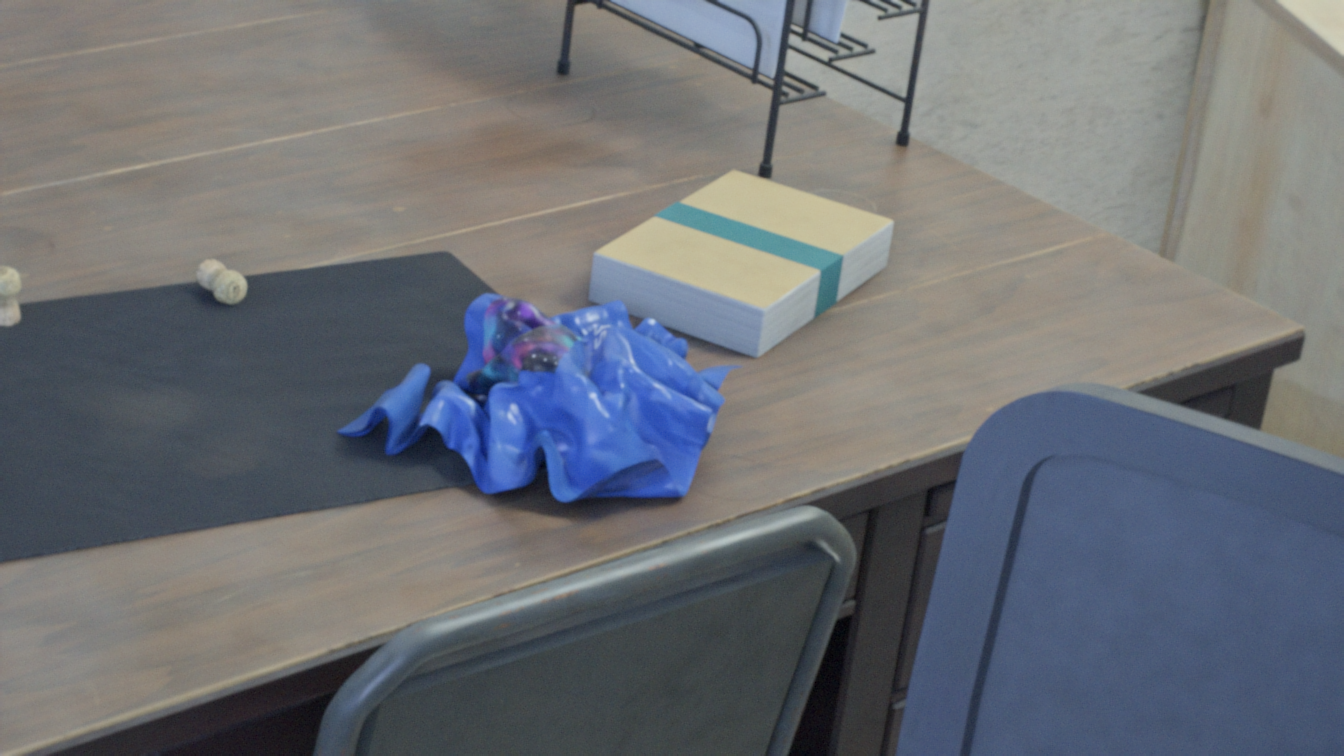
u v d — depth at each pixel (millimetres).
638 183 2567
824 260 2360
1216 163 3532
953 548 1554
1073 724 1573
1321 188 3287
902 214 2576
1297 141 3340
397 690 1757
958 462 2204
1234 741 1544
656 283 2304
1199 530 1530
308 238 2383
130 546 1922
